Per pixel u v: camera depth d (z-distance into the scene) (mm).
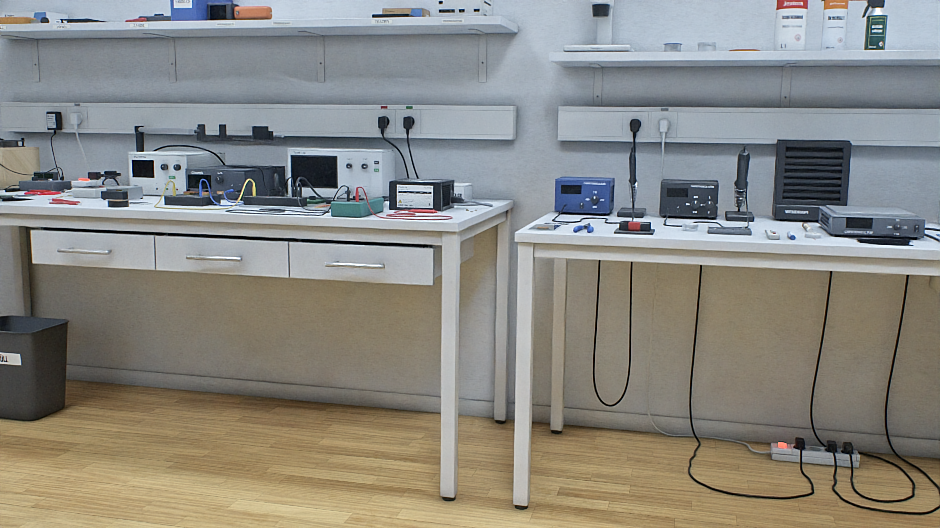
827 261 2201
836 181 2661
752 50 2678
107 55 3416
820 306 2928
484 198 3145
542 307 3151
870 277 2878
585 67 2997
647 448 2962
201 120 3294
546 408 3193
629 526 2385
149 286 3518
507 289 3110
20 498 2515
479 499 2545
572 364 3155
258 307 3417
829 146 2651
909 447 2917
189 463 2786
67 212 2675
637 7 2930
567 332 3143
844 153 2644
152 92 3393
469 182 3149
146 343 3559
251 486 2616
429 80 3131
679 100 2940
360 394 3359
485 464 2806
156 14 3196
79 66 3451
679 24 2906
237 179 2944
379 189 3027
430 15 3097
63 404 3289
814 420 2985
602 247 2328
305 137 3272
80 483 2623
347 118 3159
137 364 3583
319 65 3216
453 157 3150
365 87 3190
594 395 3152
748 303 2981
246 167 3031
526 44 3033
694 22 2894
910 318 2868
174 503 2494
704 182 2733
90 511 2437
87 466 2752
